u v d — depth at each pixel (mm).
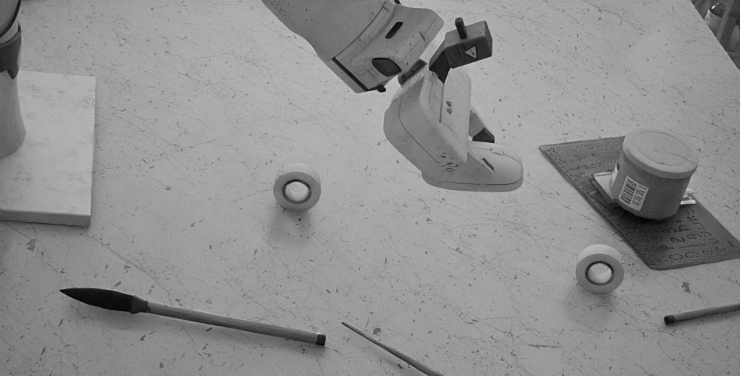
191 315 1442
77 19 1945
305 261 1578
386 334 1497
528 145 1885
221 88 1860
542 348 1526
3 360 1354
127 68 1859
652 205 1760
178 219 1599
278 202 1649
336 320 1501
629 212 1782
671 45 2233
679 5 2373
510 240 1689
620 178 1772
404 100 1341
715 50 2249
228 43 1967
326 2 1314
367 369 1444
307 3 1314
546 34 2180
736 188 1893
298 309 1505
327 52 1343
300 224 1636
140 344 1411
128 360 1388
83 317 1428
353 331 1491
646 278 1675
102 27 1939
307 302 1517
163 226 1583
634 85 2092
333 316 1506
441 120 1336
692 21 2328
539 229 1720
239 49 1958
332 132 1819
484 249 1663
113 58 1874
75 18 1946
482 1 2237
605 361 1527
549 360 1511
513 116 1944
